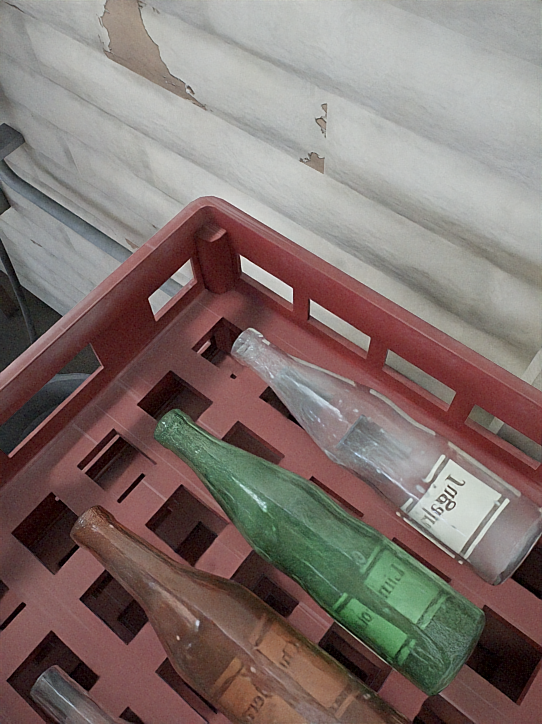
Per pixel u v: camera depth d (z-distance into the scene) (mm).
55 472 468
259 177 626
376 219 560
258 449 578
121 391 498
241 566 438
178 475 464
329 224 608
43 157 957
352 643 498
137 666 405
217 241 480
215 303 535
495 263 510
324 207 594
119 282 440
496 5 357
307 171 579
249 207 680
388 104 458
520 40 366
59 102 784
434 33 400
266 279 768
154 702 395
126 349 494
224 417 485
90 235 891
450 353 405
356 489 454
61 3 629
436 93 425
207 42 541
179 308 525
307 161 569
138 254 451
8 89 852
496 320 549
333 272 437
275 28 475
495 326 556
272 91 526
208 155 656
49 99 796
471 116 420
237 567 432
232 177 665
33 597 427
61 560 538
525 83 384
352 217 578
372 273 627
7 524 451
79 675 585
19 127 920
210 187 699
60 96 776
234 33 506
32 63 764
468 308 571
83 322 431
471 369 402
